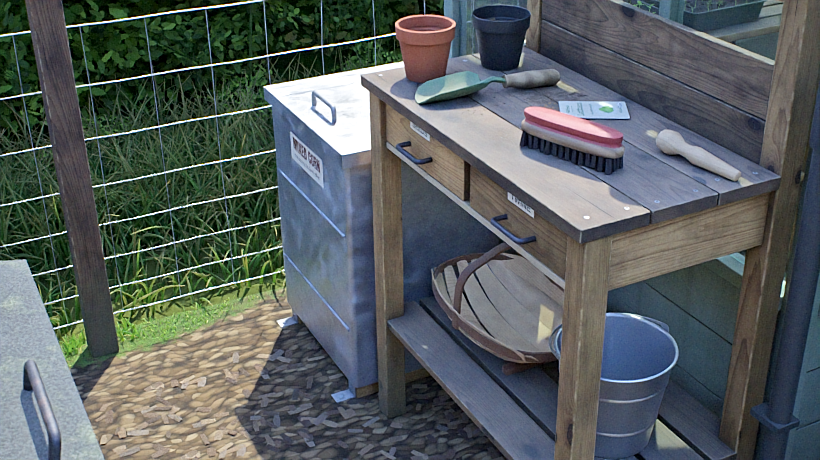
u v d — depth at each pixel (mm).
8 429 1054
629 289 2320
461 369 2250
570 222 1600
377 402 2608
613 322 2065
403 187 2410
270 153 3194
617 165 1759
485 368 2267
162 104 3587
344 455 2434
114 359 2784
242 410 2586
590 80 2147
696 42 1858
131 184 3288
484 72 2195
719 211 1727
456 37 2799
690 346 2171
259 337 2868
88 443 1054
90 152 3508
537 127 1816
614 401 1901
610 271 1667
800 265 1723
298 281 2807
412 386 2659
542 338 2296
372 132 2242
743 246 1790
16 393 1112
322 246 2570
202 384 2679
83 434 1067
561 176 1743
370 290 2485
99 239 2659
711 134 1876
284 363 2759
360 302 2486
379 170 2253
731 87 1804
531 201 1687
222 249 3203
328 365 2749
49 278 3083
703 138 1877
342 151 2303
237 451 2448
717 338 2088
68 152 2533
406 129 2122
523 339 2310
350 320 2507
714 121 1861
